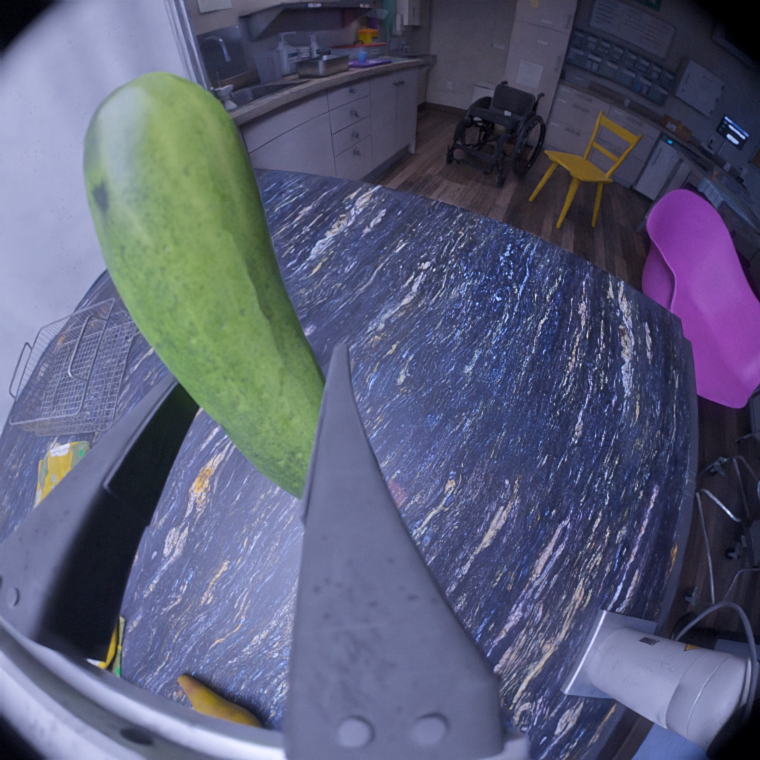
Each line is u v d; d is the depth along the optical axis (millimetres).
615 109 1630
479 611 274
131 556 54
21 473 325
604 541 295
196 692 197
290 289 472
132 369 417
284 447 88
